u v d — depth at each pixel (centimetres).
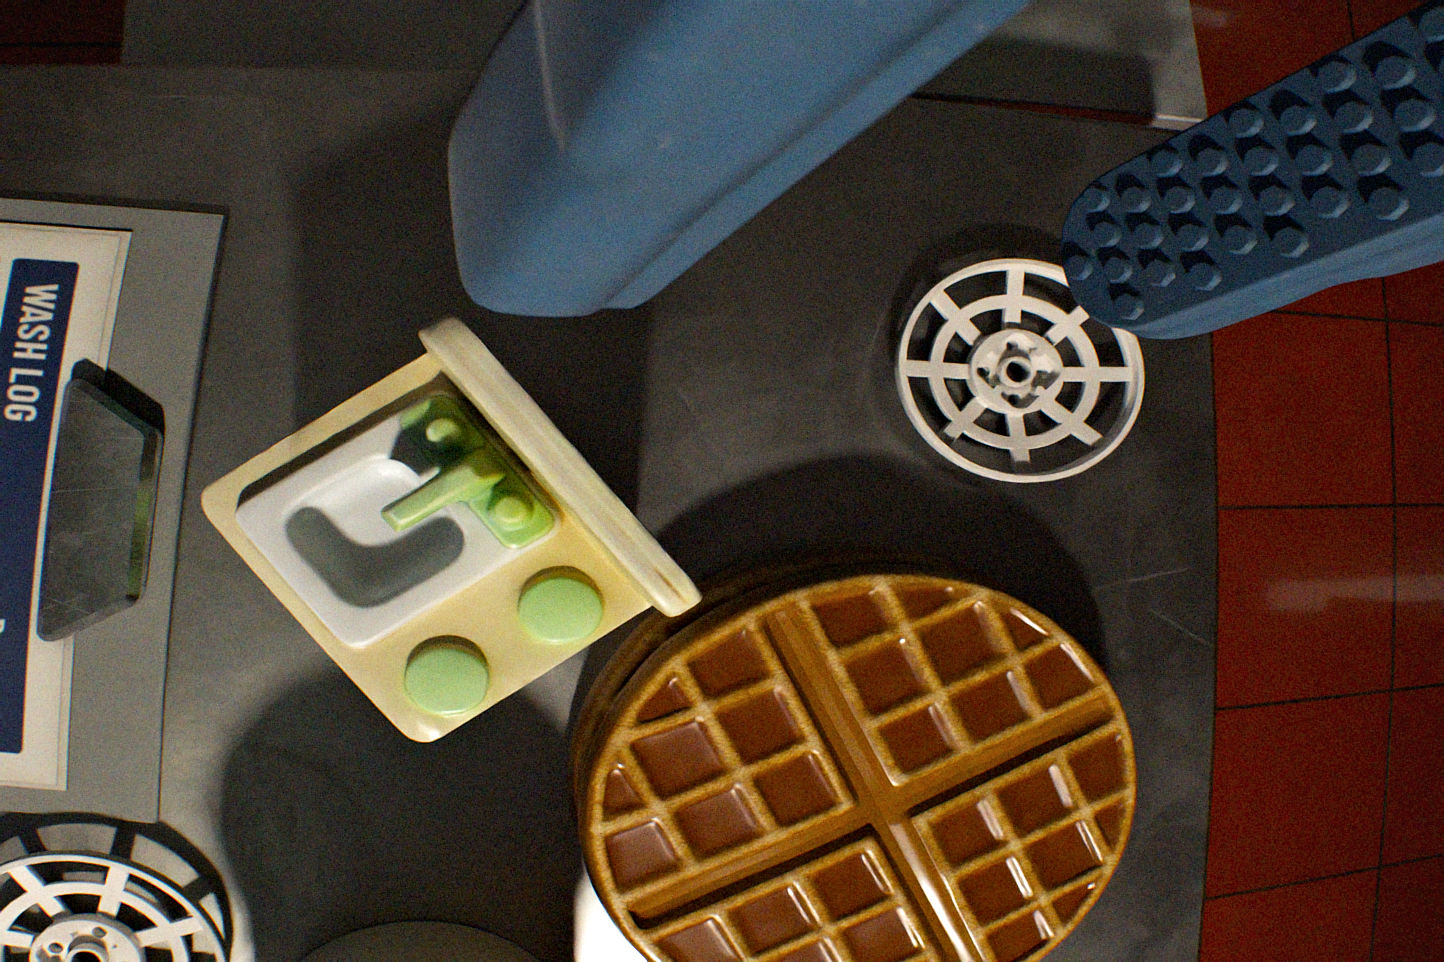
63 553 27.5
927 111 35.0
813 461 33.9
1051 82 42.1
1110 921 36.1
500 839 31.5
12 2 103.8
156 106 29.6
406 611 21.7
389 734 30.9
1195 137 8.1
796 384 33.8
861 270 34.4
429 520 23.1
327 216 30.7
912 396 34.7
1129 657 36.3
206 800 29.6
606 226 5.1
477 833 31.4
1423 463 143.9
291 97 30.5
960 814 30.9
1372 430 141.7
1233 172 7.8
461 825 31.3
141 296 29.1
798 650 30.1
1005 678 31.2
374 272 31.0
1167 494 36.8
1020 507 35.5
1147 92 43.1
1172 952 36.7
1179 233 8.3
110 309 28.8
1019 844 31.1
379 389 22.1
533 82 5.0
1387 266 7.3
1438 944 144.5
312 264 30.6
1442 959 144.7
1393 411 142.7
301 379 30.5
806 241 34.0
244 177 30.2
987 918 30.9
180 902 27.9
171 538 29.2
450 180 6.5
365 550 22.8
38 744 28.1
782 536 33.6
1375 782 141.4
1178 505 36.9
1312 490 139.1
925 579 30.5
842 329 34.2
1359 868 140.8
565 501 19.5
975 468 33.4
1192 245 8.2
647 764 28.9
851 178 34.4
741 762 29.3
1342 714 139.9
